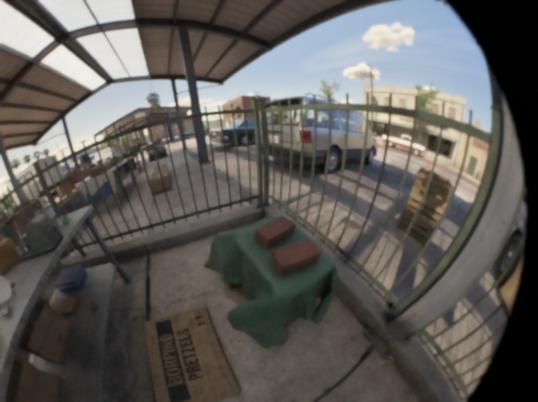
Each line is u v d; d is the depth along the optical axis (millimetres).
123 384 486
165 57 4462
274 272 554
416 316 223
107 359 613
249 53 4020
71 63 2584
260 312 508
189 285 1173
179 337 774
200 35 3043
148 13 1720
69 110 5453
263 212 1783
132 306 1016
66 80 3248
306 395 357
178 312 968
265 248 679
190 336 777
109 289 895
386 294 466
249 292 751
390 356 281
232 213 1760
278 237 672
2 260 319
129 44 2994
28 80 1641
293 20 1706
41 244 454
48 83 2580
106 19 1467
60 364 357
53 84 2849
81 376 347
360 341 474
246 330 615
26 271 357
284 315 499
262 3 1402
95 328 622
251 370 568
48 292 1052
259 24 2224
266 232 685
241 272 904
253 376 534
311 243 568
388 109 305
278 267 540
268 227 712
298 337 667
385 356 298
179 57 4582
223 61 4973
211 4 1621
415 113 191
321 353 530
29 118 3272
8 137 2697
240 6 1626
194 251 1512
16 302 216
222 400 437
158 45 3446
